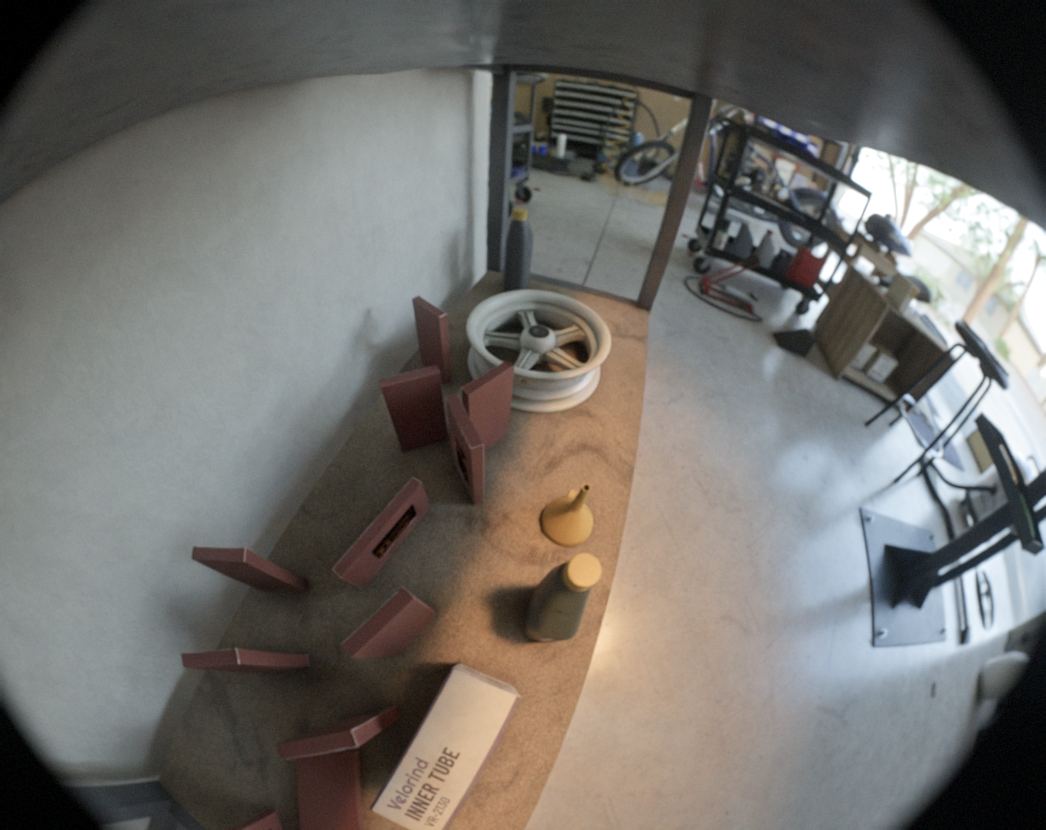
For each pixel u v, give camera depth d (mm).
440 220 731
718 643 499
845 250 1034
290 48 93
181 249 229
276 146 280
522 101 3556
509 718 233
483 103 669
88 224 117
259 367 396
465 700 243
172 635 266
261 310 370
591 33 106
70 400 144
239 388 370
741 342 1172
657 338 1129
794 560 600
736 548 637
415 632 350
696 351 1100
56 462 130
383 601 393
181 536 300
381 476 519
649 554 639
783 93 96
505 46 160
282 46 85
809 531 647
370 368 672
